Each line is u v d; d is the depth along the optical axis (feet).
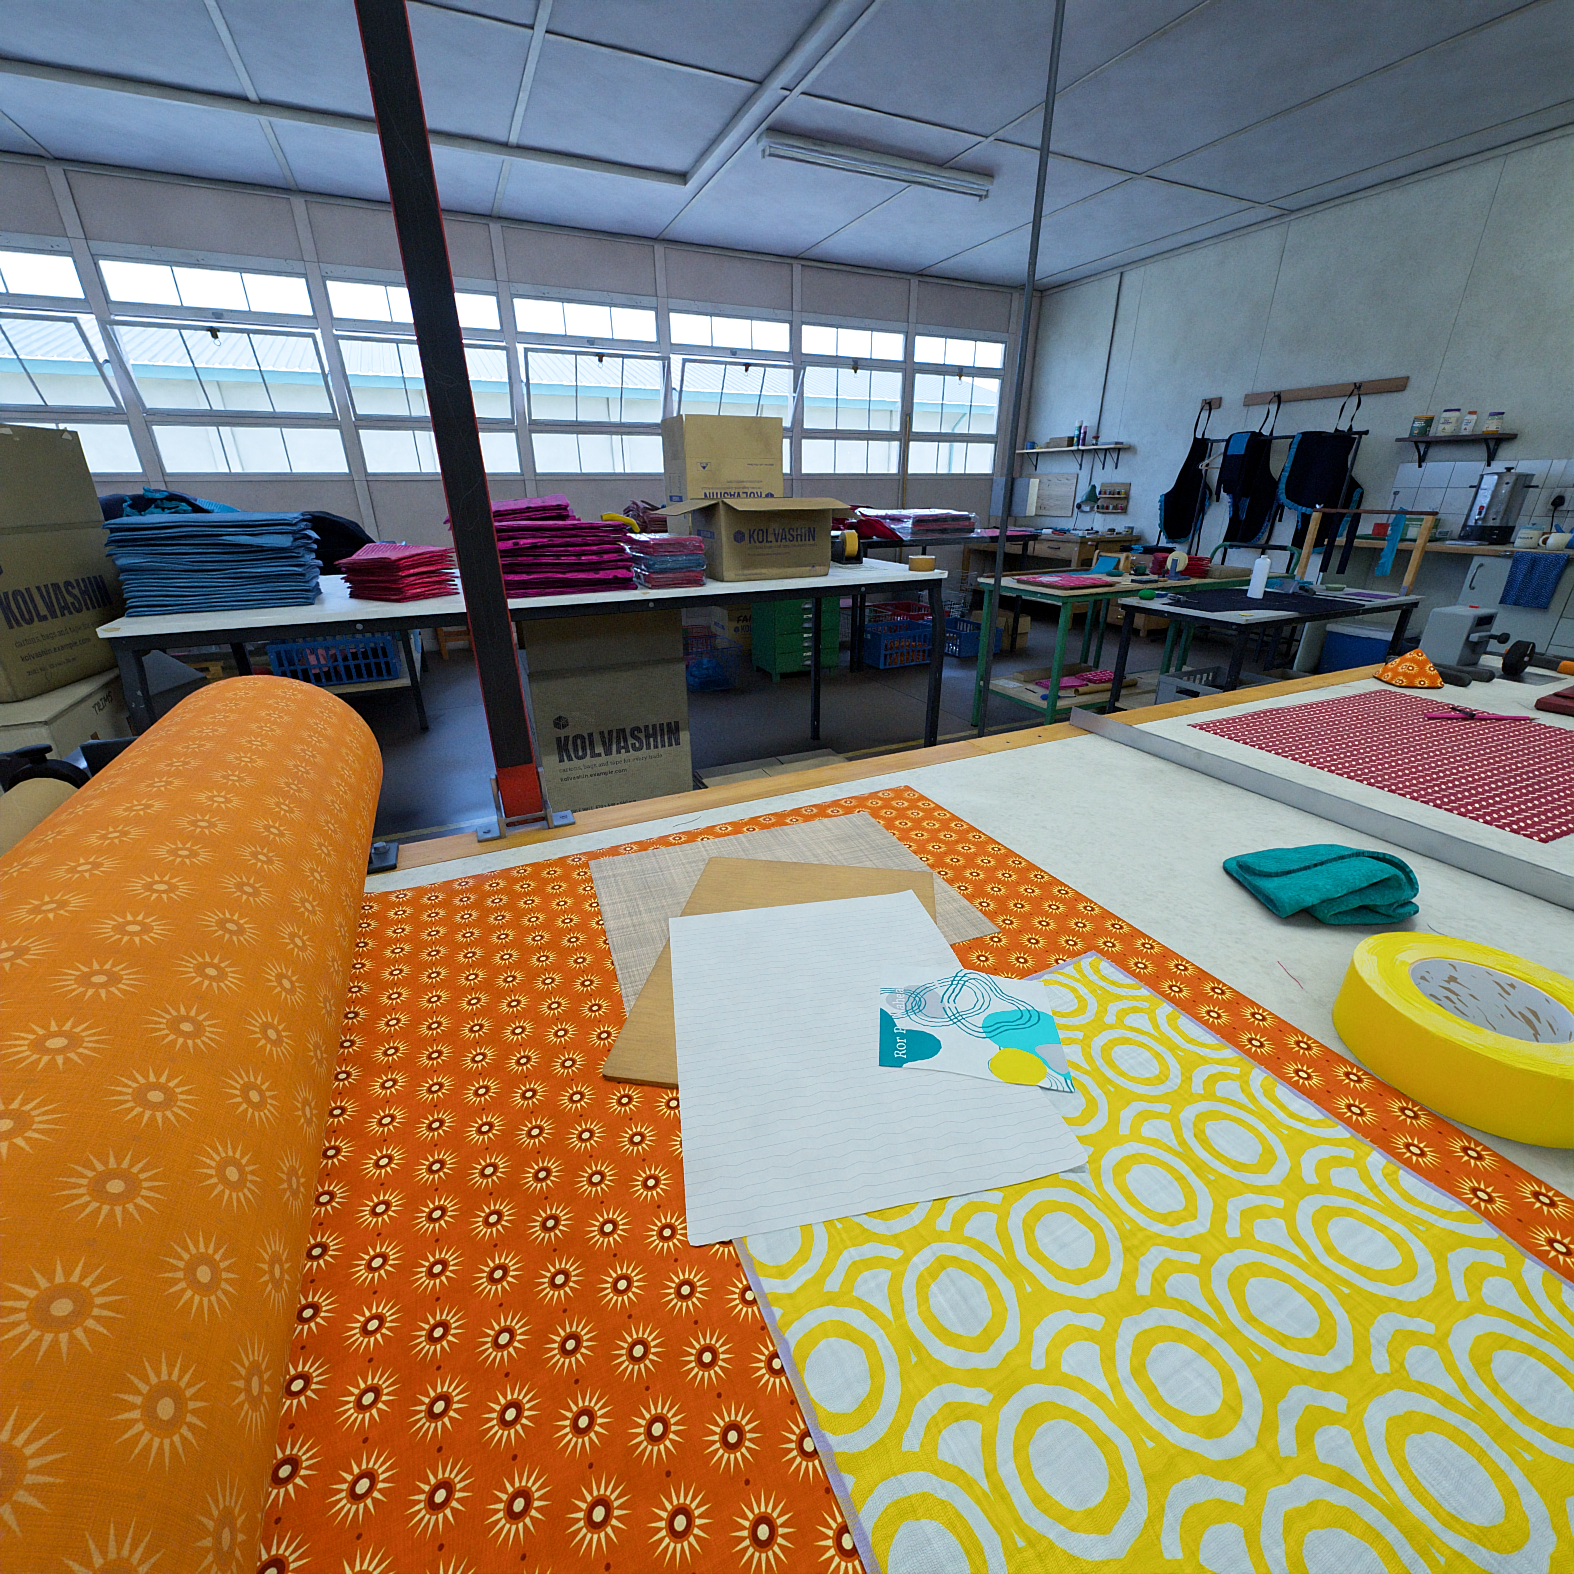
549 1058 1.488
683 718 8.926
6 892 0.824
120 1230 0.532
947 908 1.998
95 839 0.943
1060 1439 0.882
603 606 6.786
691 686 15.348
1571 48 10.036
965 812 2.598
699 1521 0.821
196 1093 0.667
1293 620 9.269
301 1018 0.878
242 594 5.968
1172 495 19.383
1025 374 23.549
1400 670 4.157
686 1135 1.301
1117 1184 1.209
